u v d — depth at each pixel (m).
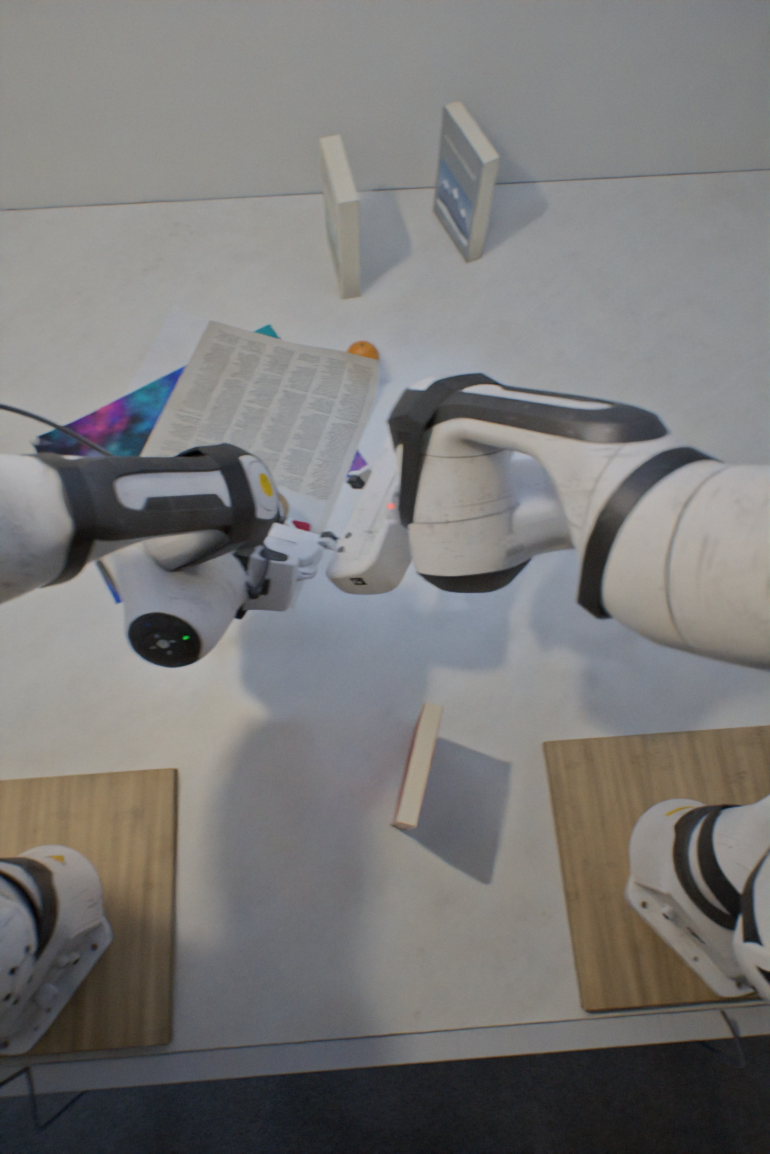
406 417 0.582
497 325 1.209
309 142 1.210
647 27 1.073
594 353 1.191
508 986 0.882
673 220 1.285
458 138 1.105
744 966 0.579
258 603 0.816
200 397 1.160
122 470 0.526
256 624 1.036
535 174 1.301
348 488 1.108
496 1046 0.864
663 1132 1.553
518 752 0.976
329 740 0.981
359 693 1.002
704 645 0.389
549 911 0.910
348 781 0.963
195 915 0.909
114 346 1.195
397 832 0.942
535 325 1.210
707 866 0.730
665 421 1.148
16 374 1.177
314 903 0.913
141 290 1.233
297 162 1.244
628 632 1.032
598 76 1.138
